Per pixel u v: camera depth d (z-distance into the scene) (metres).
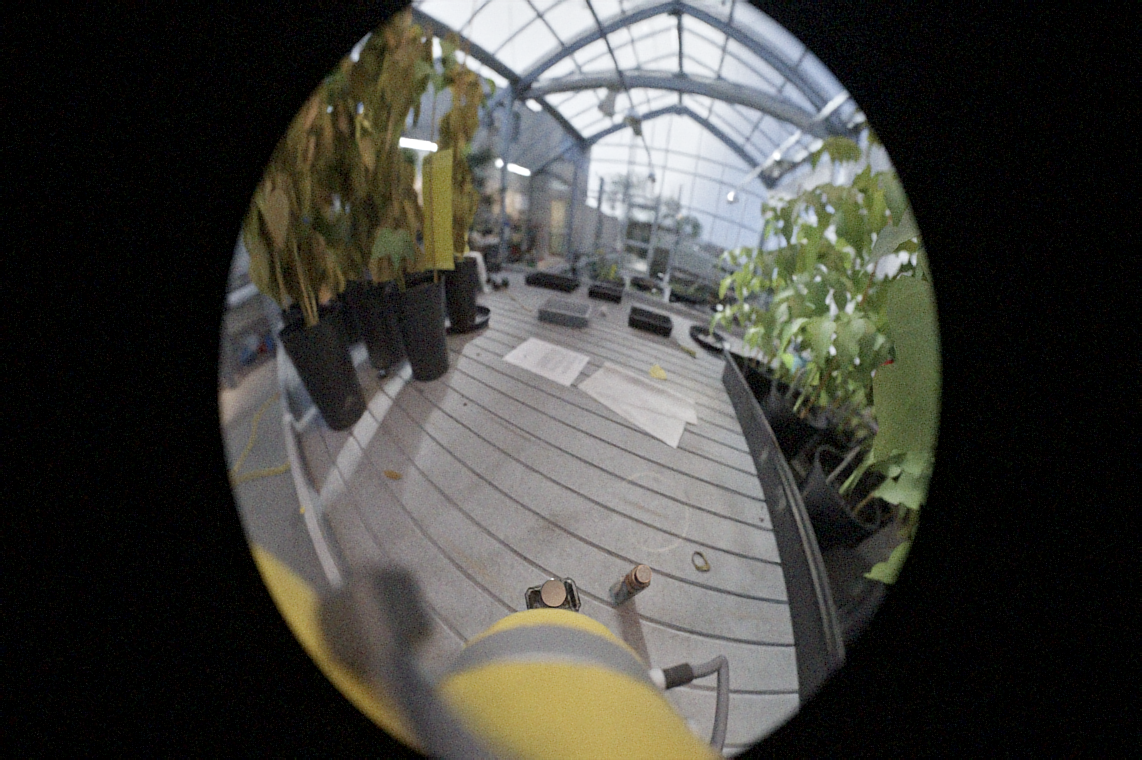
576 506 0.338
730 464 0.429
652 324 0.951
